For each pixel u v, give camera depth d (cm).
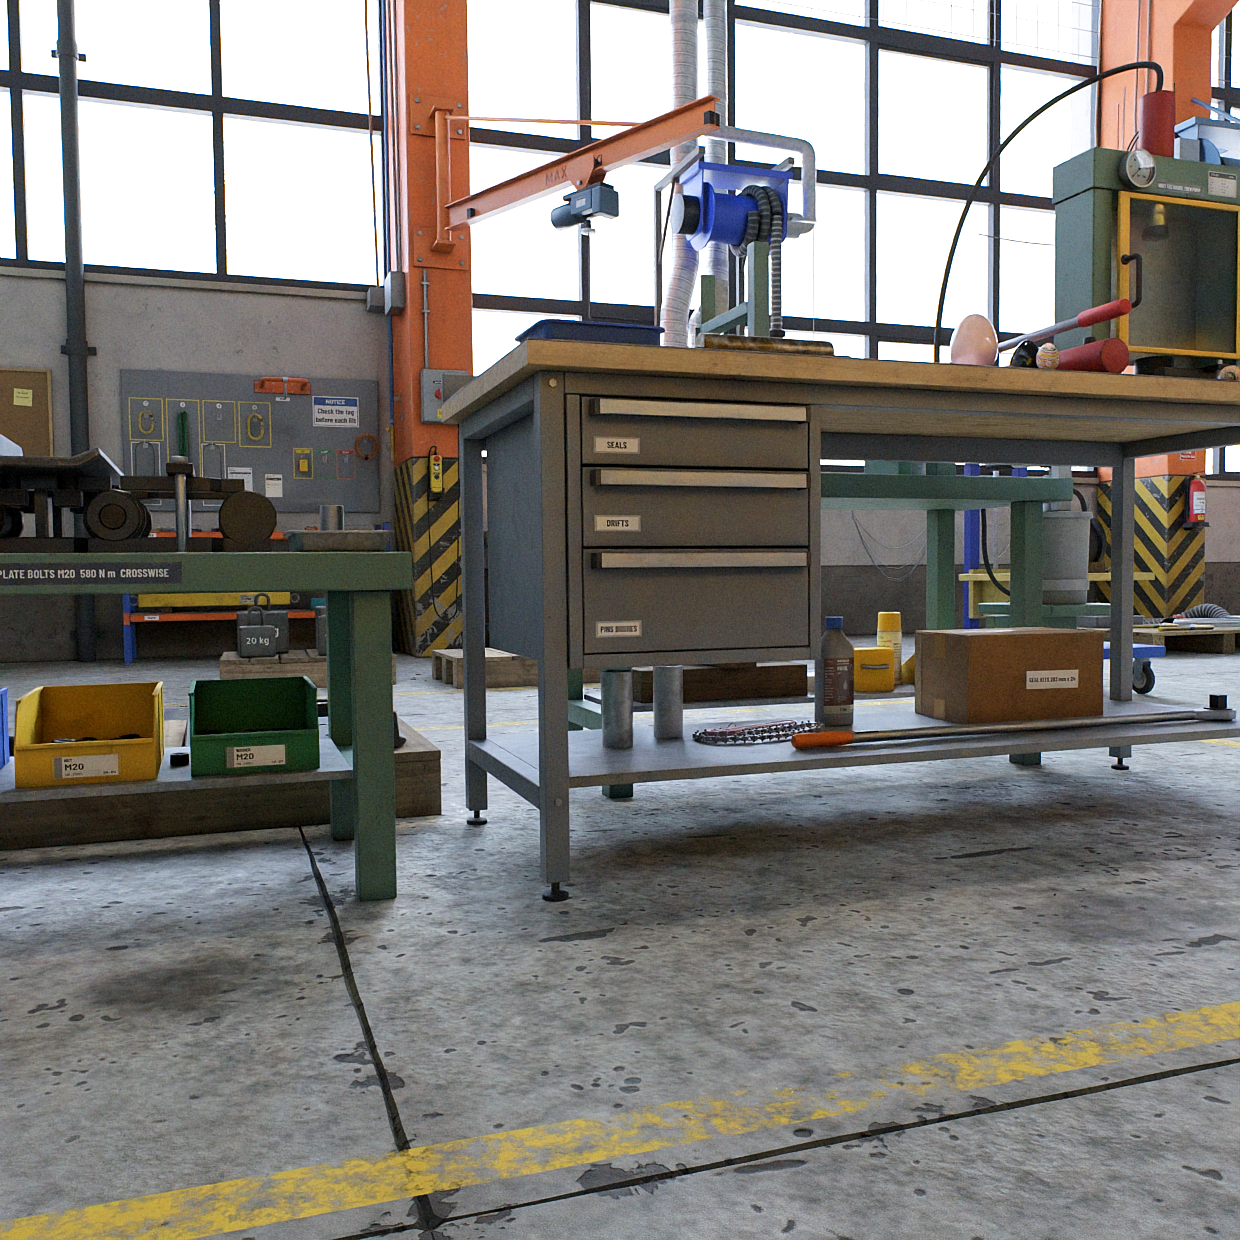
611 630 181.1
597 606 180.2
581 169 589.9
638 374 181.3
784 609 191.3
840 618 249.4
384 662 180.8
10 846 218.4
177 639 734.3
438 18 696.4
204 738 180.4
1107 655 450.8
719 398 186.2
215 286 729.8
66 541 176.6
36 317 699.5
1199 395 214.7
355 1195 95.5
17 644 703.6
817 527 192.7
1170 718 247.1
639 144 565.2
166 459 725.9
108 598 719.7
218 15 725.9
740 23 851.8
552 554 177.9
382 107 762.2
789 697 284.4
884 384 193.6
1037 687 250.6
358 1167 100.0
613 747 221.5
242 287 735.2
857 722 255.0
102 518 177.6
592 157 583.4
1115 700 291.9
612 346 175.5
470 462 232.5
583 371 178.0
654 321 825.1
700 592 186.0
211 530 723.5
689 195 754.1
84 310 699.7
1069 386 204.6
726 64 823.5
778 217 757.8
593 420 178.7
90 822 223.0
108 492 178.2
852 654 250.2
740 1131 105.7
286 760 185.2
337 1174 98.9
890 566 909.8
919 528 917.4
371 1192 95.9
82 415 698.4
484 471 793.8
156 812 226.9
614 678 220.7
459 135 702.1
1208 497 1016.6
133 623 720.6
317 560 173.8
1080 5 977.9
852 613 900.0
